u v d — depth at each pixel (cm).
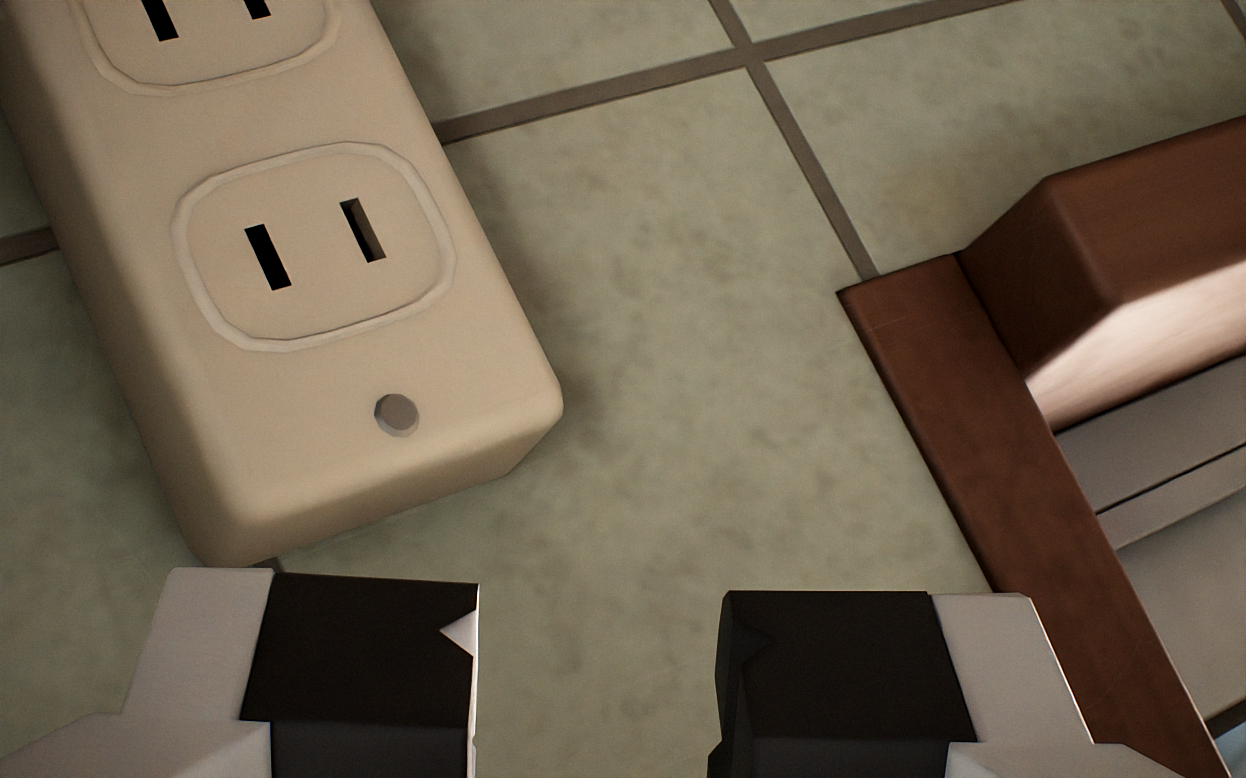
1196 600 39.9
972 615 10.3
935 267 32.1
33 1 26.2
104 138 25.7
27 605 24.9
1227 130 32.5
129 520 25.8
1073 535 31.1
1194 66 36.5
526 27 31.2
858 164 32.5
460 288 26.8
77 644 25.0
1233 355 41.0
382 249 26.6
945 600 10.5
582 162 30.6
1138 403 39.6
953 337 31.6
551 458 28.5
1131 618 30.9
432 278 26.7
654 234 30.6
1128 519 38.4
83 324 26.6
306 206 26.4
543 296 29.4
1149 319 32.0
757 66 32.6
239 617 9.9
